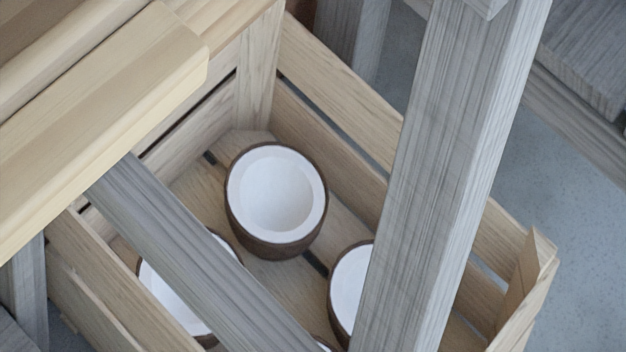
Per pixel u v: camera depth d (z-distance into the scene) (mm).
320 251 1237
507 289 1146
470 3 442
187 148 1241
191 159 1262
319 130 1244
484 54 492
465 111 516
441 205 556
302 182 1220
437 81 520
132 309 1036
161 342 1025
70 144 300
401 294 610
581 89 1098
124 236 734
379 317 634
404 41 1425
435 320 625
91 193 739
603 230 1317
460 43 499
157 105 315
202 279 700
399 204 578
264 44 1224
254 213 1224
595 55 1108
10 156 295
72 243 1062
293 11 1314
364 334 652
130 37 321
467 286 1188
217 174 1271
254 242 1162
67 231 1058
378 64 1400
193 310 714
